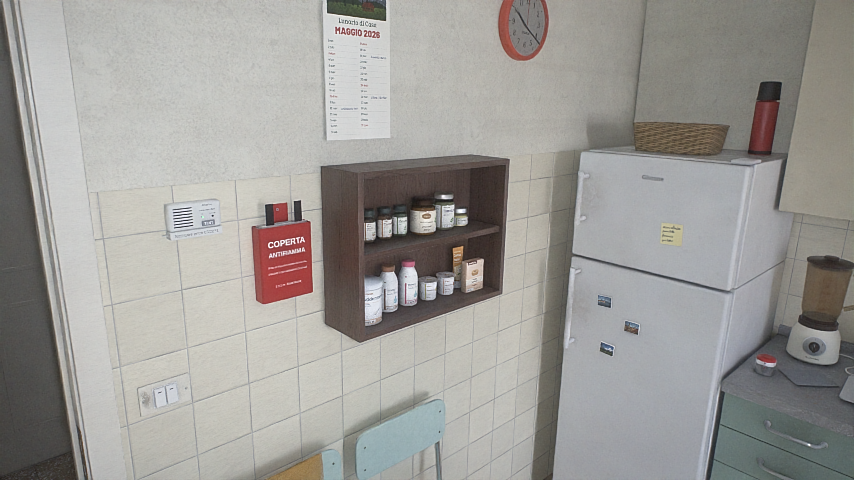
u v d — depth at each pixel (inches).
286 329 60.82
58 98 42.27
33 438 107.64
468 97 73.38
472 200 75.05
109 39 44.37
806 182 74.35
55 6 41.06
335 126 59.32
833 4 69.32
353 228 56.55
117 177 46.70
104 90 44.82
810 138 73.25
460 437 86.47
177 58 48.09
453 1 68.34
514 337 91.27
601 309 85.93
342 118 59.74
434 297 70.12
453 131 72.71
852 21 68.23
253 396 59.62
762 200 73.84
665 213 76.23
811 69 72.01
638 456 85.22
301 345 62.60
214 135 51.55
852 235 82.53
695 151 79.52
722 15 90.77
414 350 75.47
